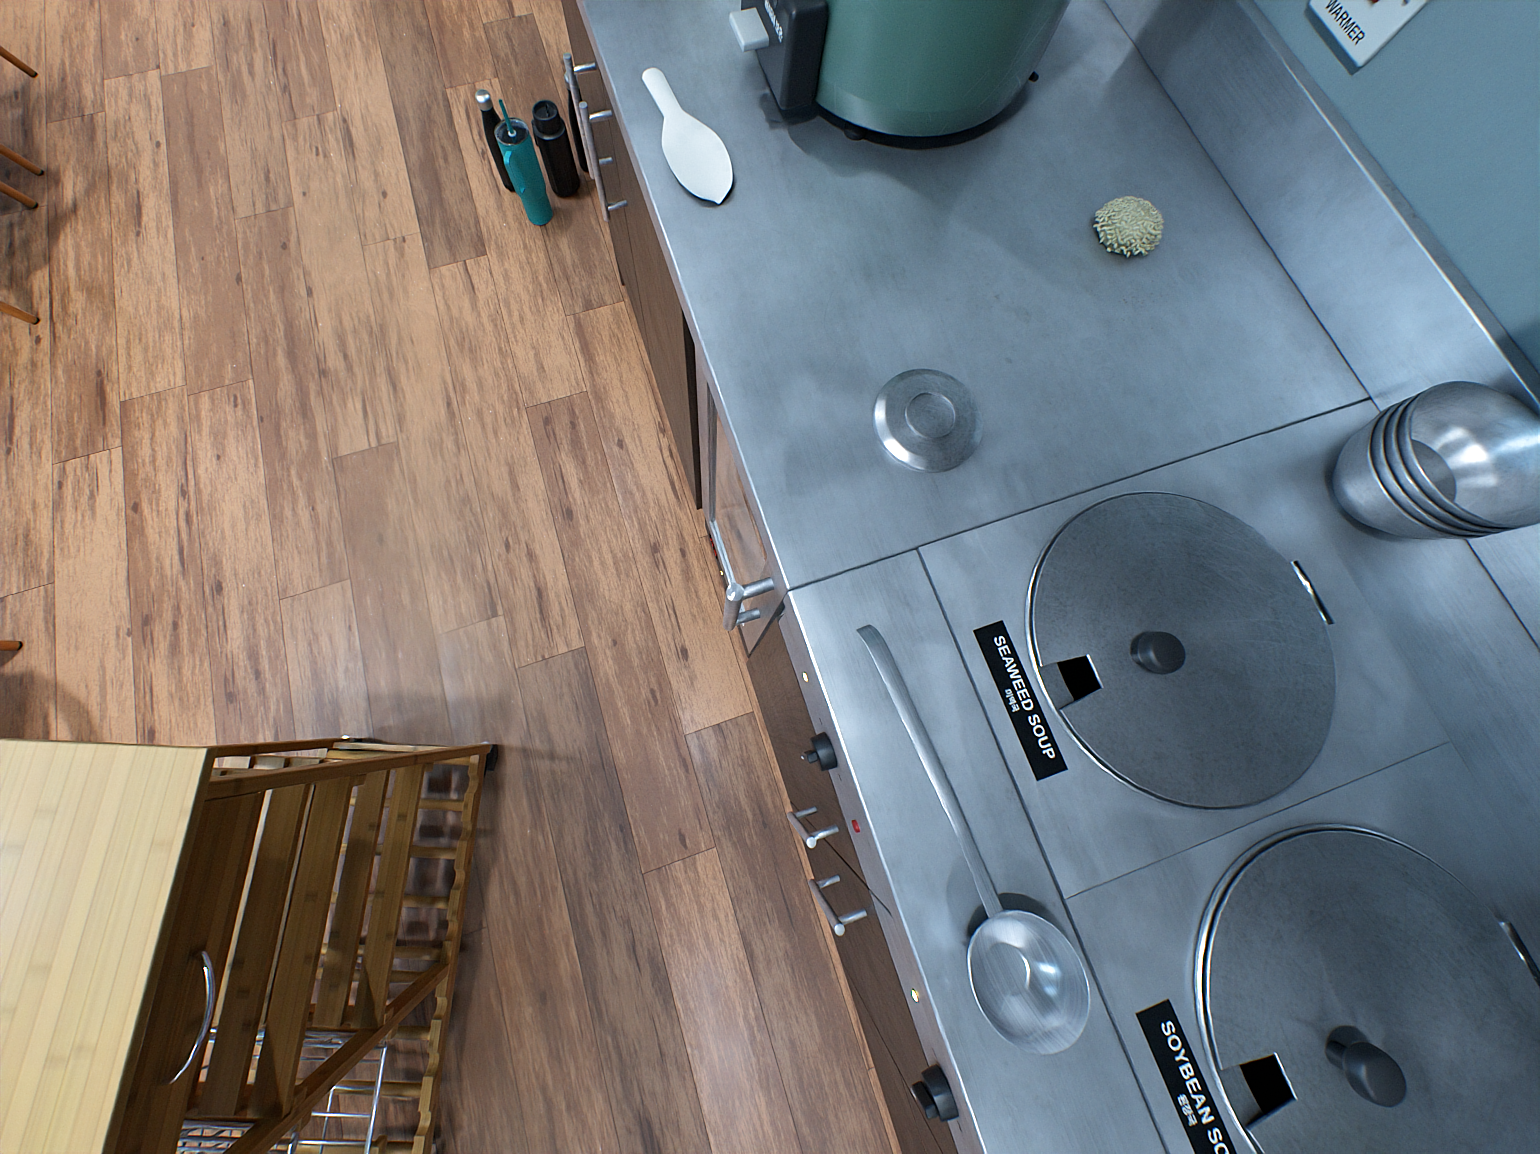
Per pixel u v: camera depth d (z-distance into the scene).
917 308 0.570
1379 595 0.503
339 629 1.369
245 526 1.430
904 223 0.597
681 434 1.159
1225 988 0.411
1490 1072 0.401
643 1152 1.118
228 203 1.685
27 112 1.758
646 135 0.621
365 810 0.937
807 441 0.530
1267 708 0.463
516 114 1.796
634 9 0.670
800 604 0.490
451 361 1.563
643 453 1.504
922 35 0.510
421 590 1.398
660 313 0.901
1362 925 0.424
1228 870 0.437
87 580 1.387
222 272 1.623
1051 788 0.453
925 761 0.431
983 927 0.416
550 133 1.533
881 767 0.457
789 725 0.823
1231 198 0.615
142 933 0.489
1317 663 0.474
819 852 0.920
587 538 1.441
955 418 0.523
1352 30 0.502
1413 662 0.488
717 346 0.554
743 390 0.542
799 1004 1.188
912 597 0.494
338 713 1.319
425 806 1.159
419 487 1.467
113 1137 0.458
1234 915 0.424
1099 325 0.570
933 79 0.543
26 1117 0.454
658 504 1.468
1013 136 0.631
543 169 1.742
